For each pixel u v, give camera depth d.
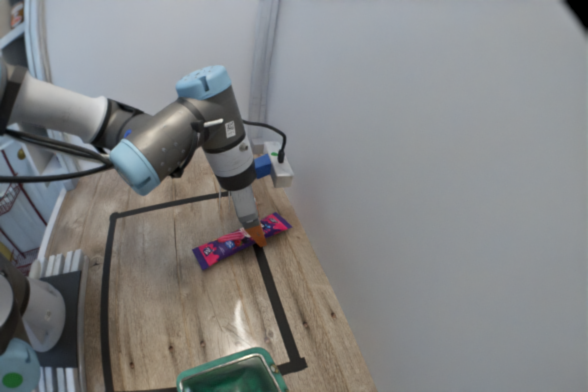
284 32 0.372
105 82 0.384
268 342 0.347
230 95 0.222
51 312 0.228
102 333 0.301
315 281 0.428
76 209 0.454
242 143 0.274
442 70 0.130
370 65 0.208
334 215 0.371
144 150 0.177
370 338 0.320
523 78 0.063
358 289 0.338
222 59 0.467
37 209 0.745
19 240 0.780
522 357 0.092
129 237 0.431
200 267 0.415
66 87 0.329
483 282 0.141
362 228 0.306
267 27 0.405
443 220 0.178
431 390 0.195
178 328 0.338
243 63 0.494
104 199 0.487
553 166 0.066
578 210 0.051
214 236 0.462
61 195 0.480
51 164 0.524
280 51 0.415
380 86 0.207
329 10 0.226
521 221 0.102
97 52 0.310
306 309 0.391
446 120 0.147
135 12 0.276
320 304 0.399
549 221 0.077
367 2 0.162
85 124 0.175
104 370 0.263
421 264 0.213
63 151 0.152
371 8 0.163
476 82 0.105
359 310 0.342
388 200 0.247
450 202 0.167
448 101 0.138
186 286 0.387
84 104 0.162
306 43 0.314
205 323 0.352
